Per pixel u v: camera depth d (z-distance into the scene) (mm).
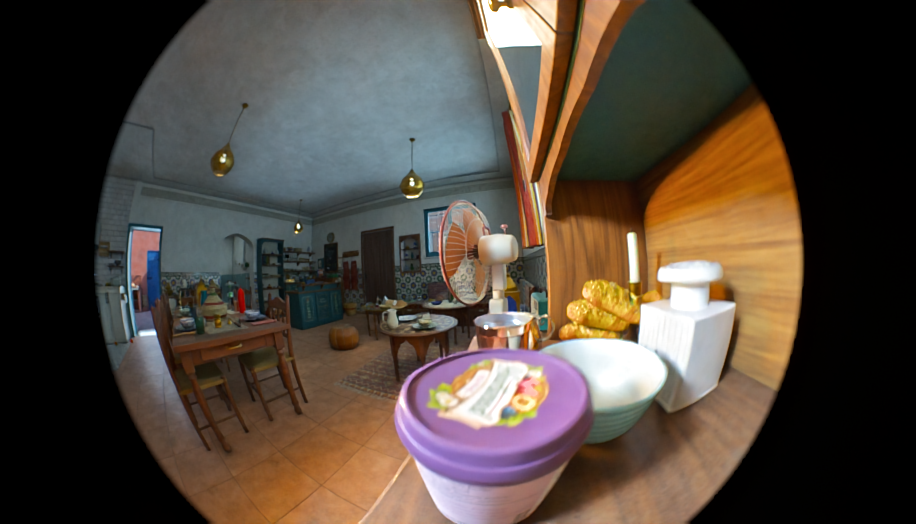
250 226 3486
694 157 135
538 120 240
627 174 325
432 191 4519
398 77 1459
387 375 1817
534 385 94
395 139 2592
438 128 2434
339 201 4756
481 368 124
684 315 109
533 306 1119
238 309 1210
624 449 81
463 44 1101
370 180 3858
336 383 1552
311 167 2861
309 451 654
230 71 493
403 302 3245
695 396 71
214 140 1152
